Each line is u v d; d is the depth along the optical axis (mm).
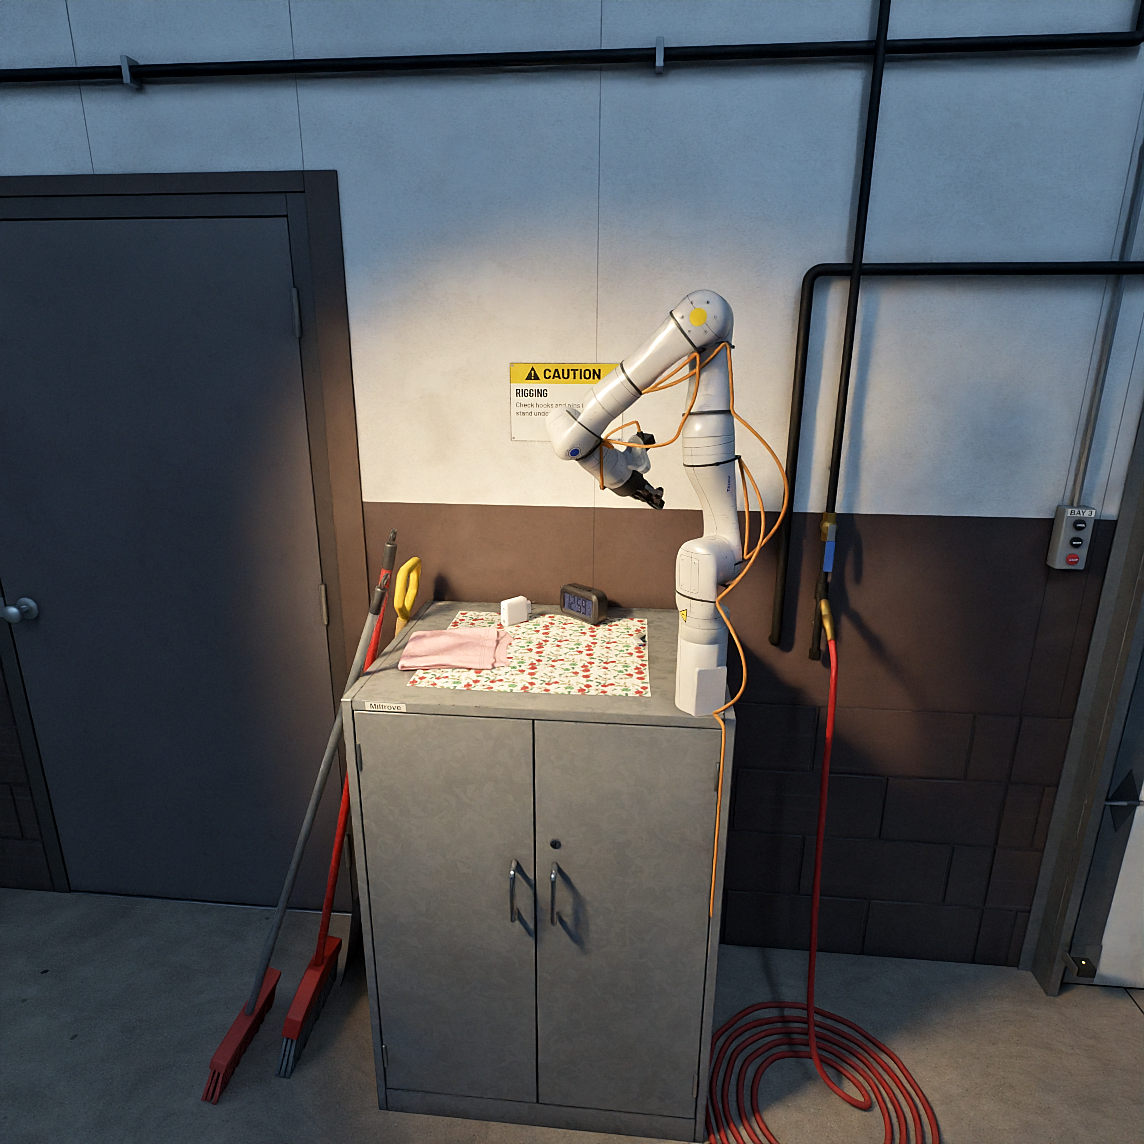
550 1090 1665
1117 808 1914
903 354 1707
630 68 1597
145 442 1952
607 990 1568
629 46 1586
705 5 1551
